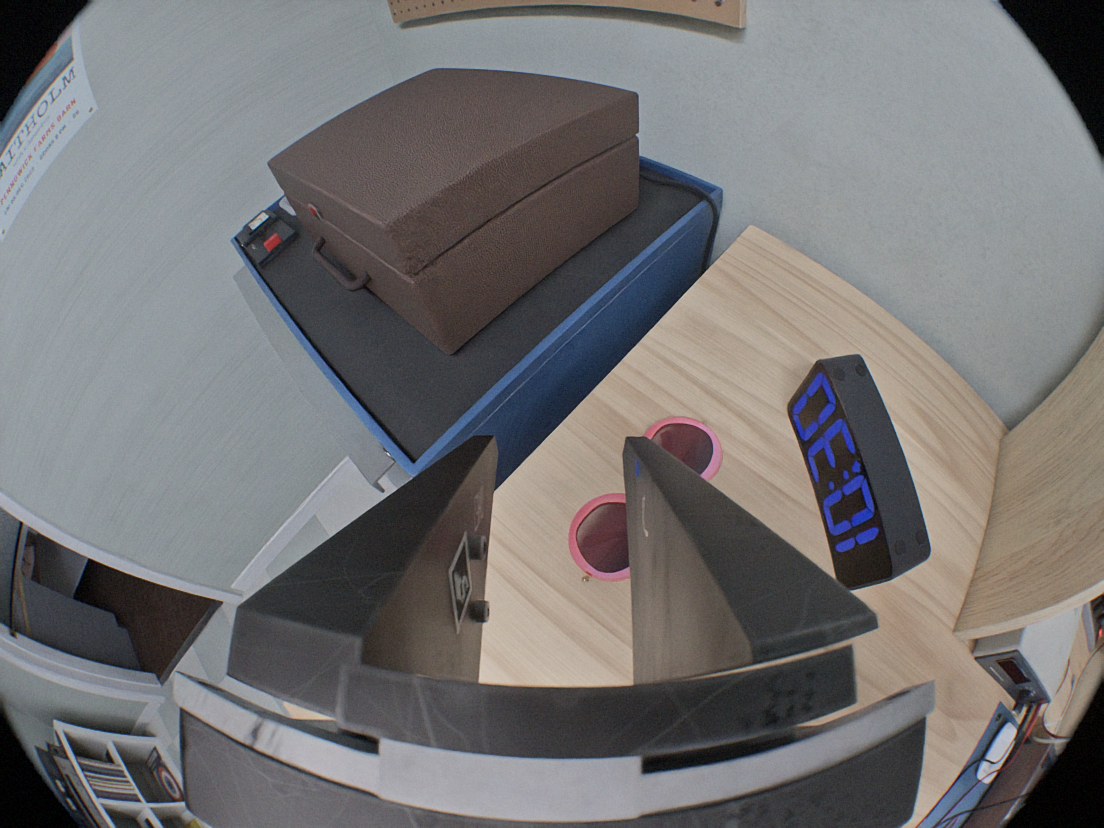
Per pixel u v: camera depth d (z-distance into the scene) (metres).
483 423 0.328
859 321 0.344
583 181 0.319
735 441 0.308
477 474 0.103
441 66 0.544
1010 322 0.206
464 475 0.092
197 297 0.627
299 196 0.336
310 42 0.452
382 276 0.310
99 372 0.481
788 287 0.372
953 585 0.212
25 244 0.172
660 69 0.343
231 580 1.106
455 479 0.089
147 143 0.336
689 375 0.339
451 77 0.369
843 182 0.298
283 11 0.350
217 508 0.939
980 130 0.115
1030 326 0.179
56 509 0.430
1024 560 0.134
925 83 0.134
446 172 0.241
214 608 1.152
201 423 0.784
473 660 0.090
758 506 0.283
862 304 0.353
